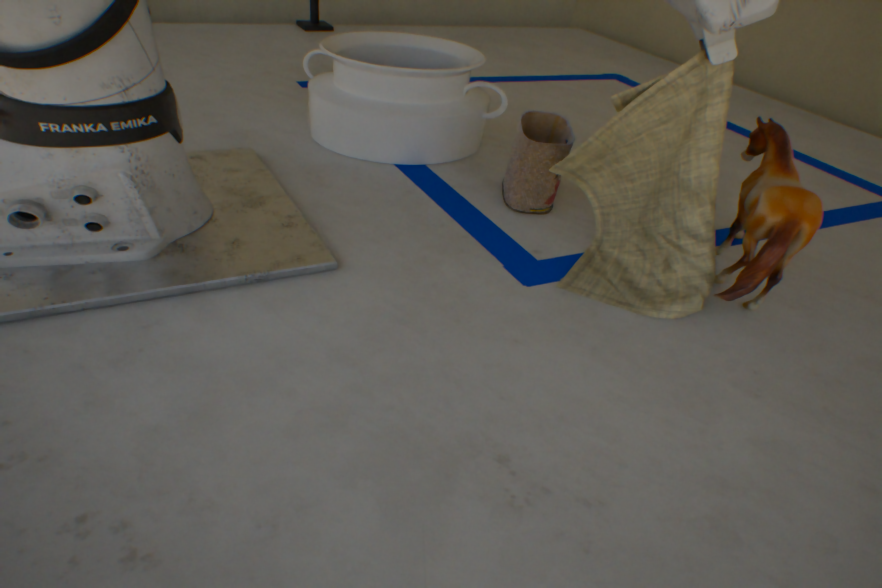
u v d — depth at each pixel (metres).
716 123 0.456
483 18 1.529
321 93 0.694
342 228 0.577
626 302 0.521
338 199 0.625
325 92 0.695
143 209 0.469
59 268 0.462
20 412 0.357
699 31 0.431
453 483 0.349
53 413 0.359
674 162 0.492
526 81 1.076
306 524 0.317
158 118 0.450
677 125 0.486
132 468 0.334
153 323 0.436
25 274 0.451
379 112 0.663
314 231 0.549
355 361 0.426
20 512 0.305
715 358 0.472
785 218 0.466
